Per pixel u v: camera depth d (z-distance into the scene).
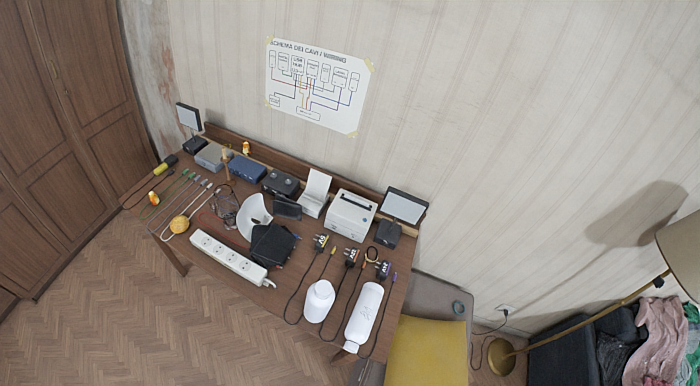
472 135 0.737
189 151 1.064
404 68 0.703
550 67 0.501
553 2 0.396
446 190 0.909
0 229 0.581
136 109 1.374
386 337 0.661
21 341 0.619
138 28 1.001
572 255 0.800
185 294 1.268
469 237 1.001
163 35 0.972
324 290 0.533
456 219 0.972
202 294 1.297
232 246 0.797
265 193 0.993
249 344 1.158
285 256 0.779
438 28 0.588
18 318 0.692
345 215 0.855
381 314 0.714
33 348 0.640
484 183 0.819
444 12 0.553
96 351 0.840
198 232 0.763
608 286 0.775
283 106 0.977
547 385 0.842
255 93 0.991
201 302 1.261
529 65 0.530
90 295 1.049
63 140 0.911
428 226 1.061
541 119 0.597
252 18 0.776
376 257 0.857
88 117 1.037
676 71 0.259
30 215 0.773
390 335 0.667
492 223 0.905
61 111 0.846
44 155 0.808
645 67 0.322
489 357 1.218
